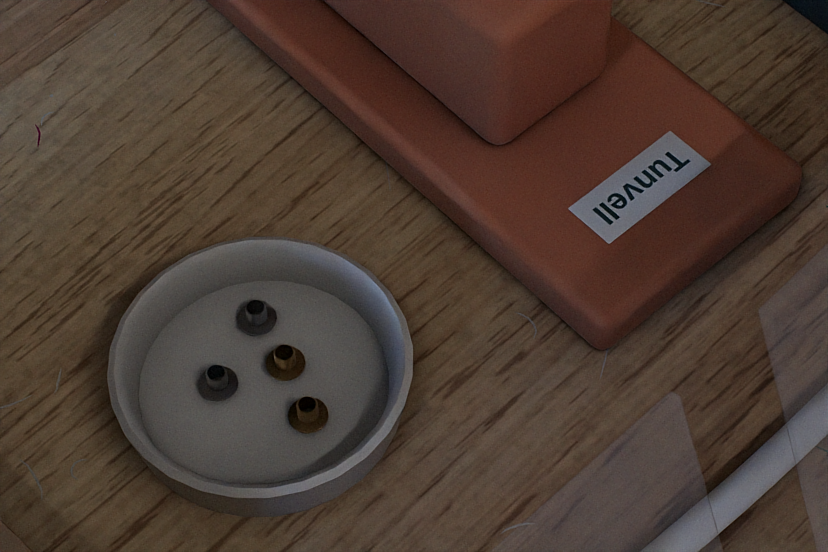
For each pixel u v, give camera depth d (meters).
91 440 0.394
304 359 0.398
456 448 0.392
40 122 0.439
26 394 0.400
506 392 0.399
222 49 0.449
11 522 0.384
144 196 0.427
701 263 0.406
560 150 0.417
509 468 0.389
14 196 0.428
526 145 0.418
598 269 0.400
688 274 0.405
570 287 0.398
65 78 0.445
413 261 0.416
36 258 0.419
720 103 0.424
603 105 0.423
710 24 0.451
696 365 0.401
